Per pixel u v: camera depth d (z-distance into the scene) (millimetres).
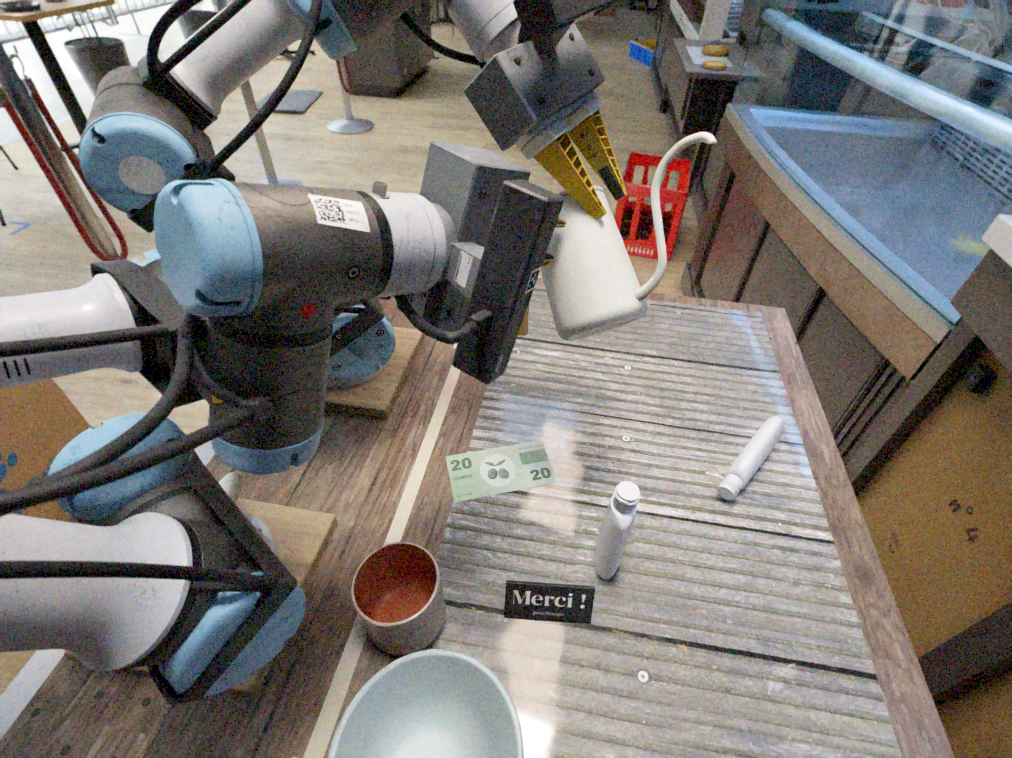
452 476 654
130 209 396
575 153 433
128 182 384
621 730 462
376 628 451
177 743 443
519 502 631
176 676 312
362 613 450
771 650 518
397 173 3076
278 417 285
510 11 392
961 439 856
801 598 558
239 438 287
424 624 468
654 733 462
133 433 212
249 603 327
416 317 319
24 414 1175
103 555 277
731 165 1703
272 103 373
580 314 456
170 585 299
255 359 263
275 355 265
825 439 730
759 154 1494
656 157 2531
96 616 272
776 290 1457
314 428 311
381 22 404
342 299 287
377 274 286
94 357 302
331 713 463
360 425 712
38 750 435
